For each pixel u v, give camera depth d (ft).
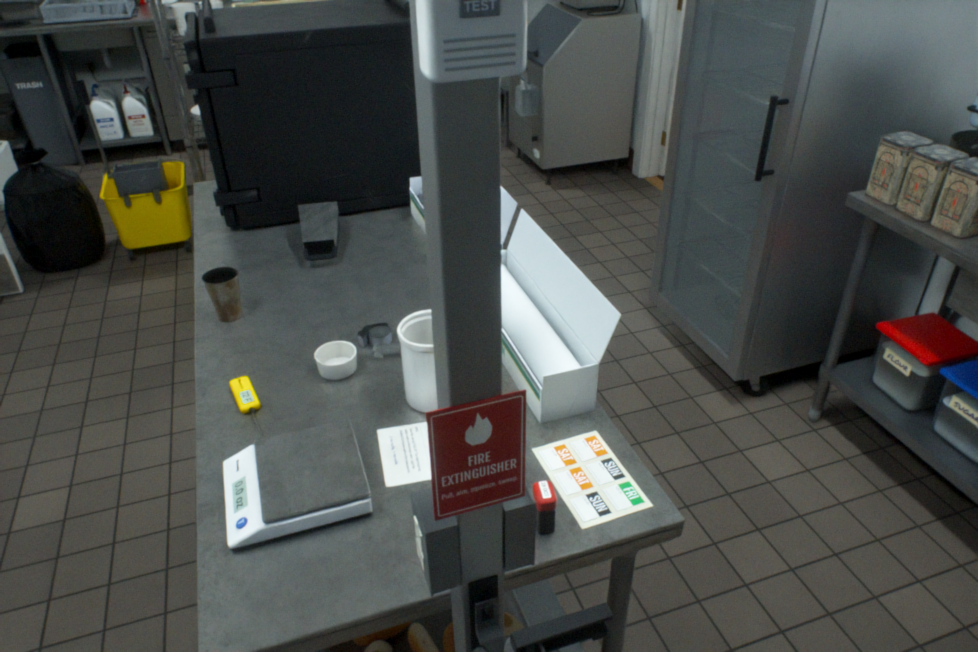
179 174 13.211
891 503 7.769
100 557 7.272
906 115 7.546
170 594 6.901
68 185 11.680
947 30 7.153
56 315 11.095
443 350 2.404
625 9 14.291
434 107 1.930
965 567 7.075
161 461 8.411
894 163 6.955
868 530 7.467
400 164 6.964
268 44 6.033
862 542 7.340
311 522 3.752
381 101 6.592
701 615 6.661
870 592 6.849
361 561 3.637
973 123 6.720
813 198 7.708
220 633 3.309
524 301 5.087
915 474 8.122
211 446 4.351
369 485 4.072
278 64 6.139
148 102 17.448
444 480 2.658
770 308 8.369
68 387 9.595
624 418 8.965
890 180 7.037
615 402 9.225
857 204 7.325
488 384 2.495
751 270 8.115
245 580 3.549
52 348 10.355
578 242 12.966
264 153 6.479
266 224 6.828
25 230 11.627
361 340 5.194
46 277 12.095
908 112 7.534
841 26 6.713
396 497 3.994
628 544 3.782
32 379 9.748
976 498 6.837
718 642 6.434
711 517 7.631
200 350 5.191
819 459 8.335
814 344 8.977
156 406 9.248
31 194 11.436
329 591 3.492
